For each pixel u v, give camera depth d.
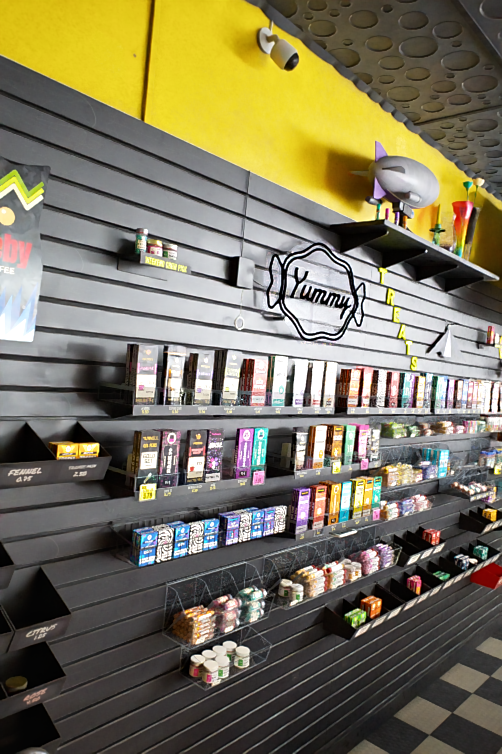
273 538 2.252
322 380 2.146
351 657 2.787
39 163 1.425
